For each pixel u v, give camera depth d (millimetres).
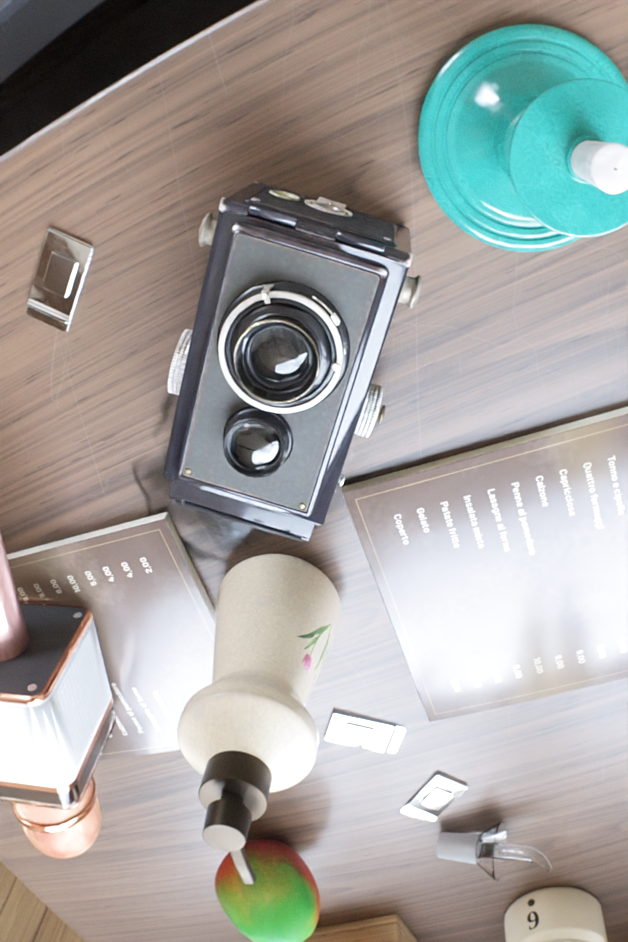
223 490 339
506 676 458
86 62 811
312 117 336
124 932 662
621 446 383
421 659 459
